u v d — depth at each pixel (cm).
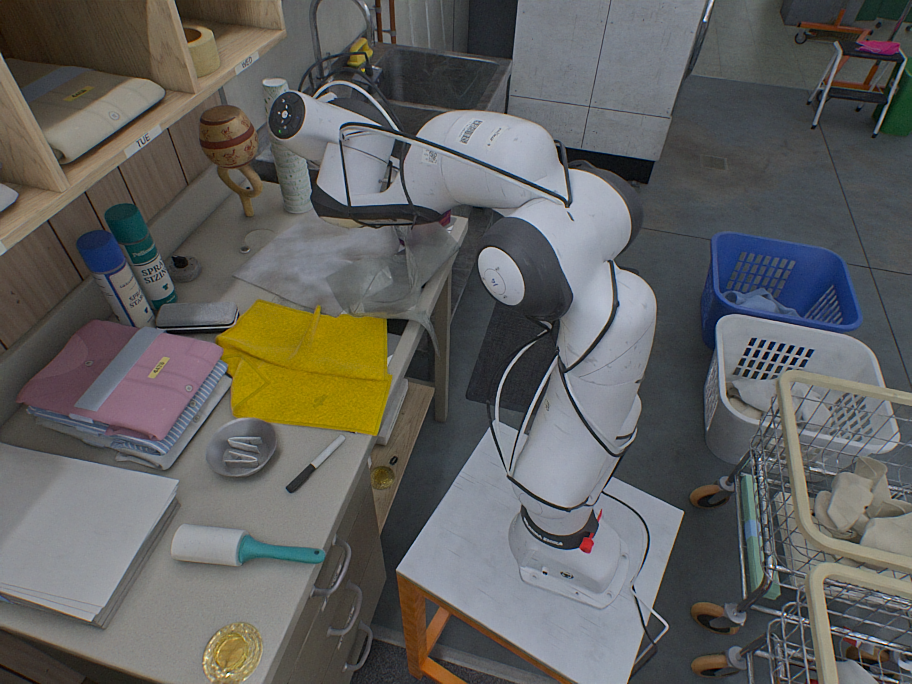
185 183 144.0
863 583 112.2
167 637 82.4
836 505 142.8
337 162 84.0
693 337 248.6
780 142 370.4
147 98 85.1
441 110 193.3
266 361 117.6
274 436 101.8
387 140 85.6
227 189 157.5
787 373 147.2
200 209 148.1
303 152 87.1
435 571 103.7
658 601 172.6
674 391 227.9
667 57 282.6
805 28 517.5
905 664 148.3
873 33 513.0
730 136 374.3
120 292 111.9
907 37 508.1
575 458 73.8
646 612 99.7
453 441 209.4
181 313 120.8
